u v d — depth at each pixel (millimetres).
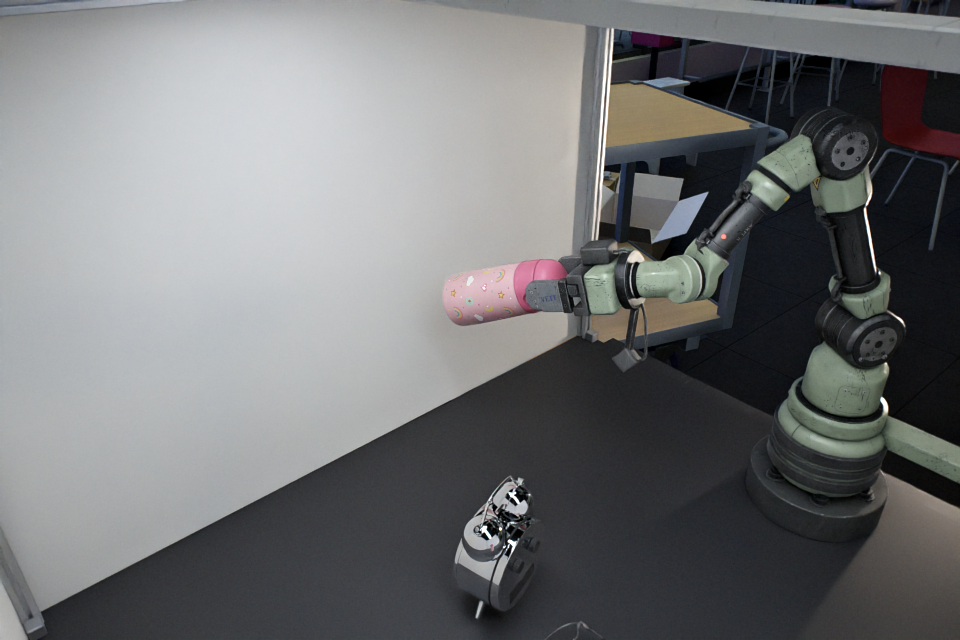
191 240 826
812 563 924
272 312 934
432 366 1175
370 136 935
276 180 869
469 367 1238
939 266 3345
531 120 1119
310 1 816
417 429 1169
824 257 3444
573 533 972
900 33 289
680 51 5856
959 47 275
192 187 805
